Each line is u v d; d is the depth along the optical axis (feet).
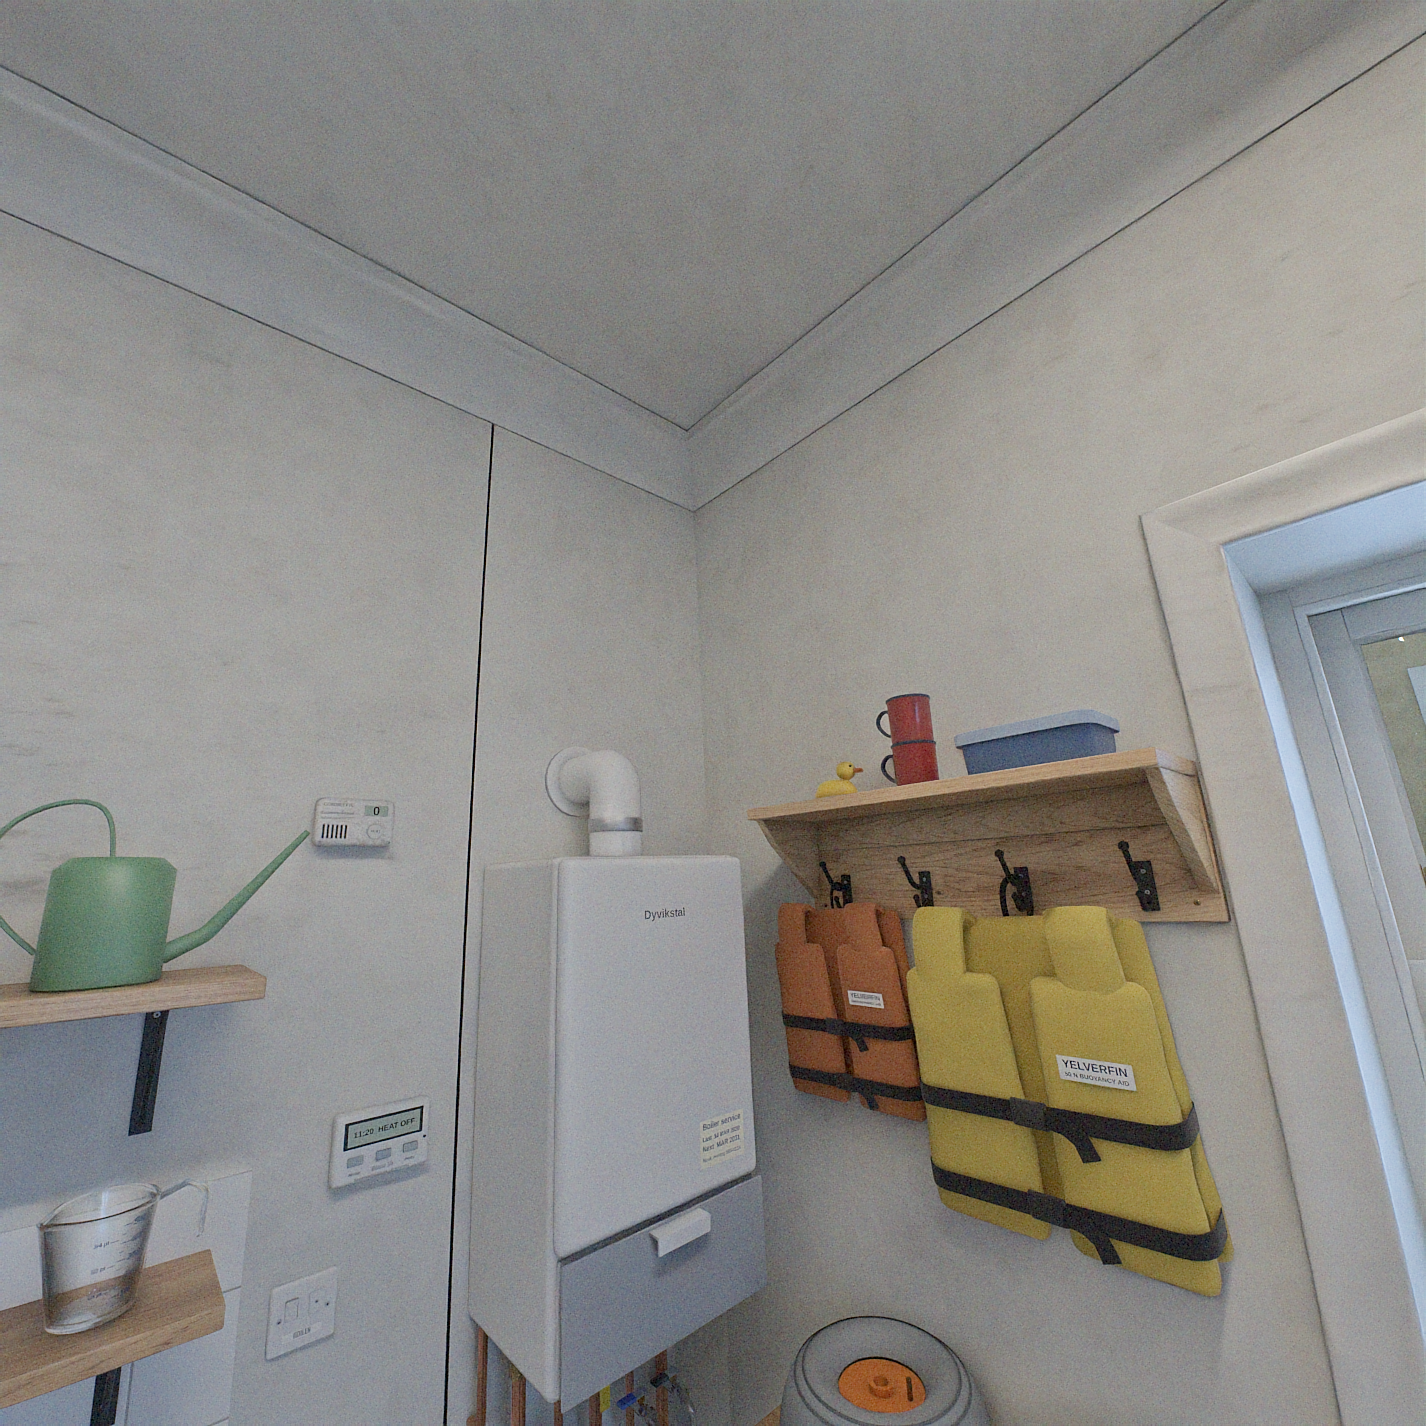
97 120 3.064
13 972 2.567
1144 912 2.889
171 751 3.076
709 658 5.541
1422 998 2.856
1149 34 2.948
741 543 5.445
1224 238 3.074
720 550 5.641
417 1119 3.347
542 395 4.894
